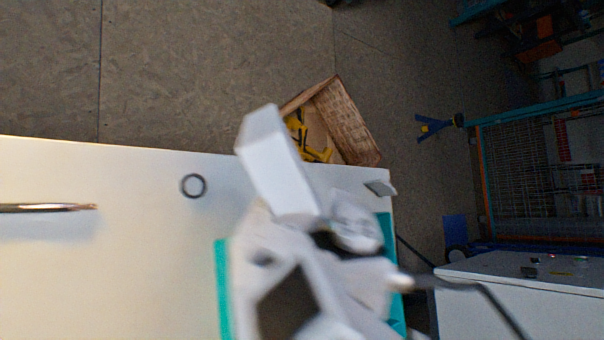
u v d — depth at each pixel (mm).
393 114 2217
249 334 92
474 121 2832
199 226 341
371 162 1628
